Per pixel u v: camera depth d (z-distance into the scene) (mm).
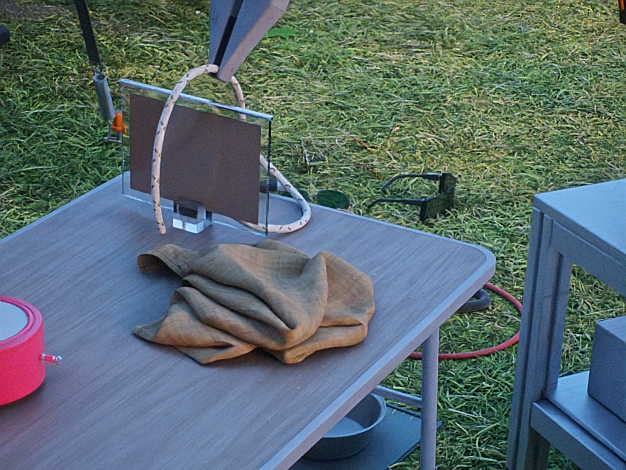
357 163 3111
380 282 1490
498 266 2715
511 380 2364
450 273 1514
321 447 2114
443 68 3639
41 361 1267
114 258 1513
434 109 3402
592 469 1935
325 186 2994
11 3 4001
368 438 2153
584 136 3313
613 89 3588
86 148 3132
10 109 3232
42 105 3273
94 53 2966
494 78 3630
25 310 1290
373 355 1361
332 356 1356
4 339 1242
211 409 1269
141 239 1555
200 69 1526
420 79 3568
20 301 1307
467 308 2554
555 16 4103
